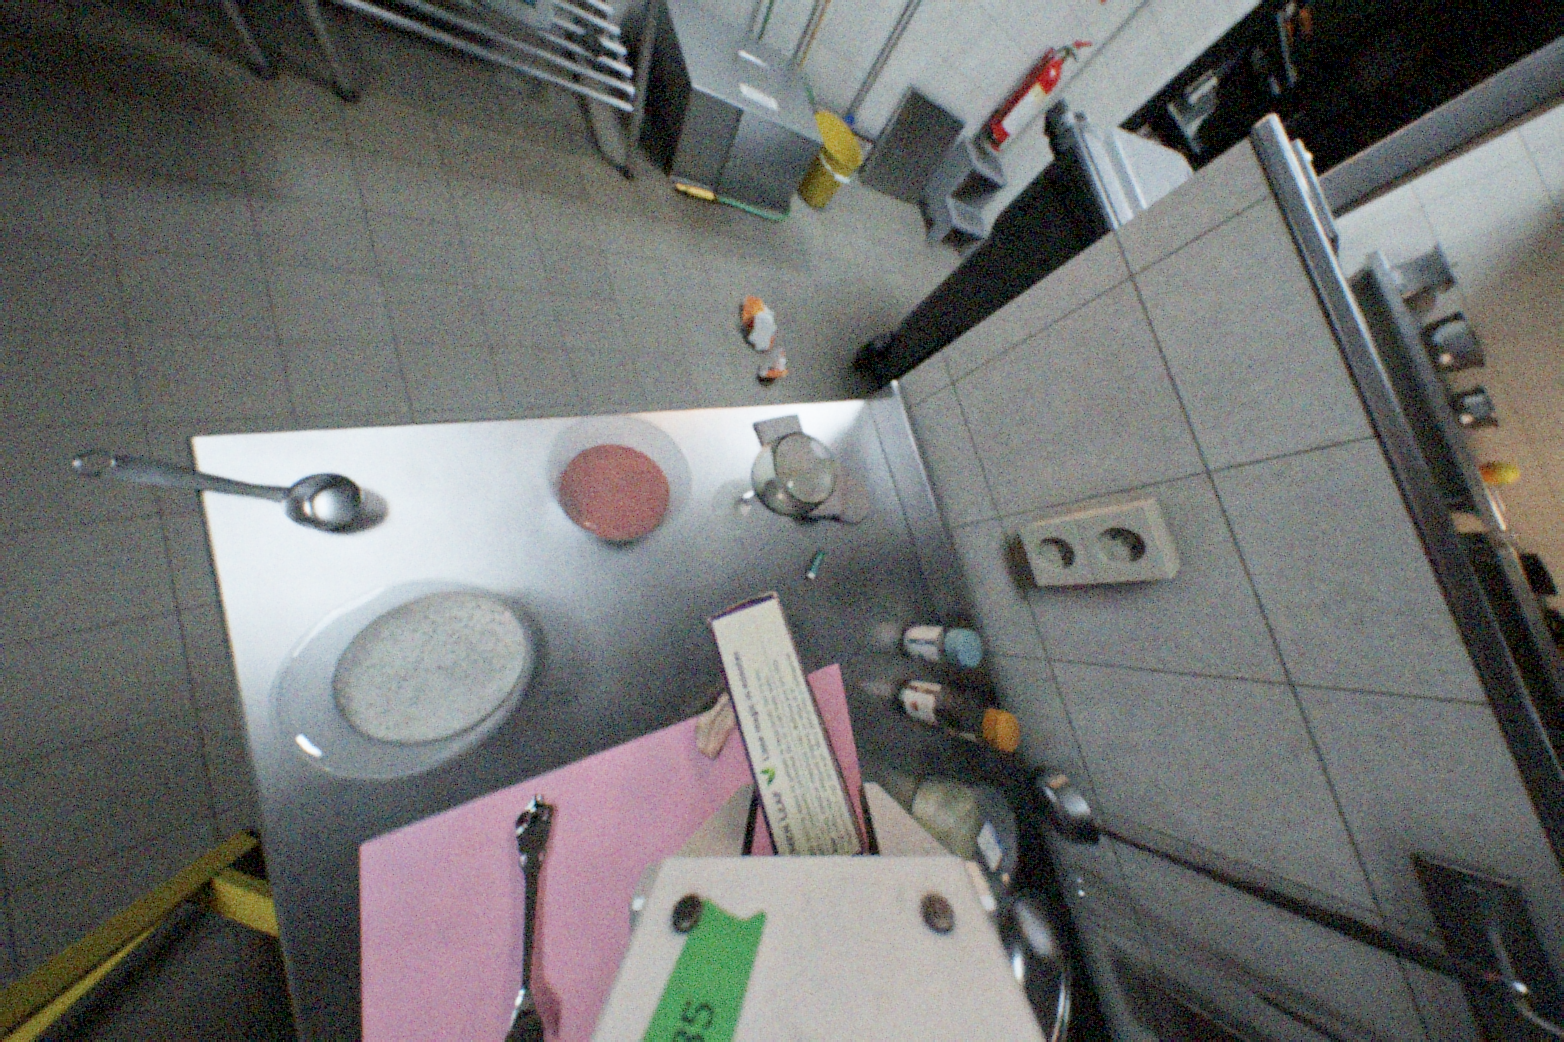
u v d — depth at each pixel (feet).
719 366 4.951
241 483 0.856
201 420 2.631
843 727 1.539
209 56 3.062
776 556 1.567
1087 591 1.453
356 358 3.121
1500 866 0.880
